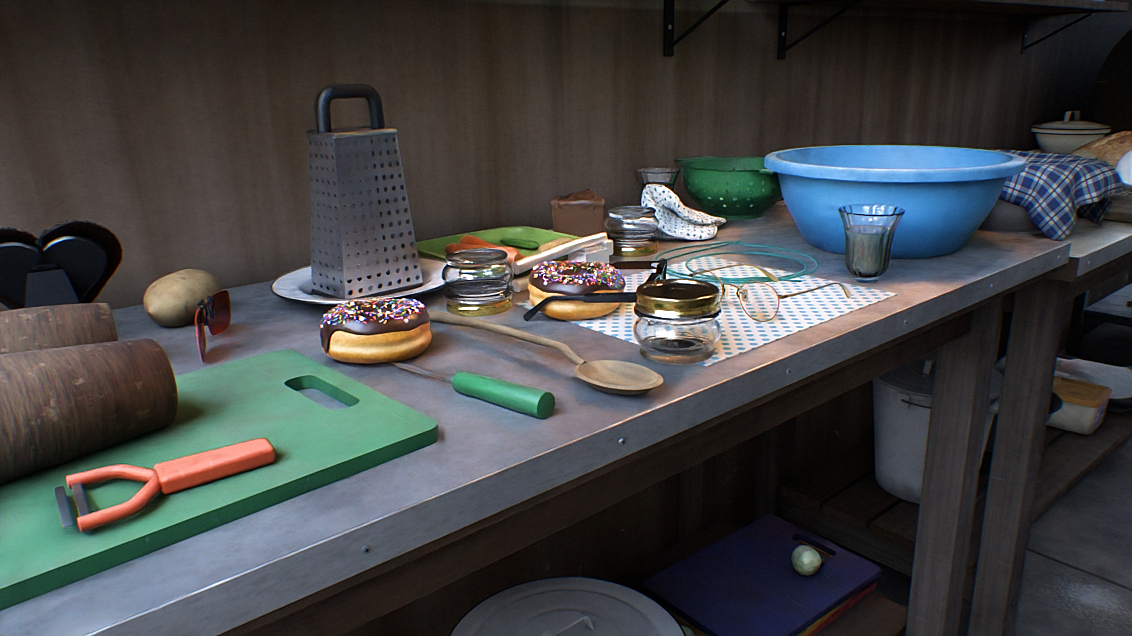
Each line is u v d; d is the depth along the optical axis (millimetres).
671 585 1424
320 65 1066
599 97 1388
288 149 1061
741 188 1333
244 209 1040
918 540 1295
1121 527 1987
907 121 2073
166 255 991
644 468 747
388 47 1122
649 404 643
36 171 887
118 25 909
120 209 948
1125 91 2693
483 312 881
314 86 1066
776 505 1850
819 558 1432
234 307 942
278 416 609
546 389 678
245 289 1020
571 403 649
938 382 1214
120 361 558
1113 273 1536
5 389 502
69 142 902
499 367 731
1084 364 2368
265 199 1055
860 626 1363
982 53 2261
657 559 1562
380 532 491
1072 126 2328
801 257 1112
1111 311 2999
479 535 633
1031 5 1923
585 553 1608
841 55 1825
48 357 533
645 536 1722
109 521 460
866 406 2246
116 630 401
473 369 728
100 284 829
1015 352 1374
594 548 1622
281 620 535
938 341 1099
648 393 665
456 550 621
